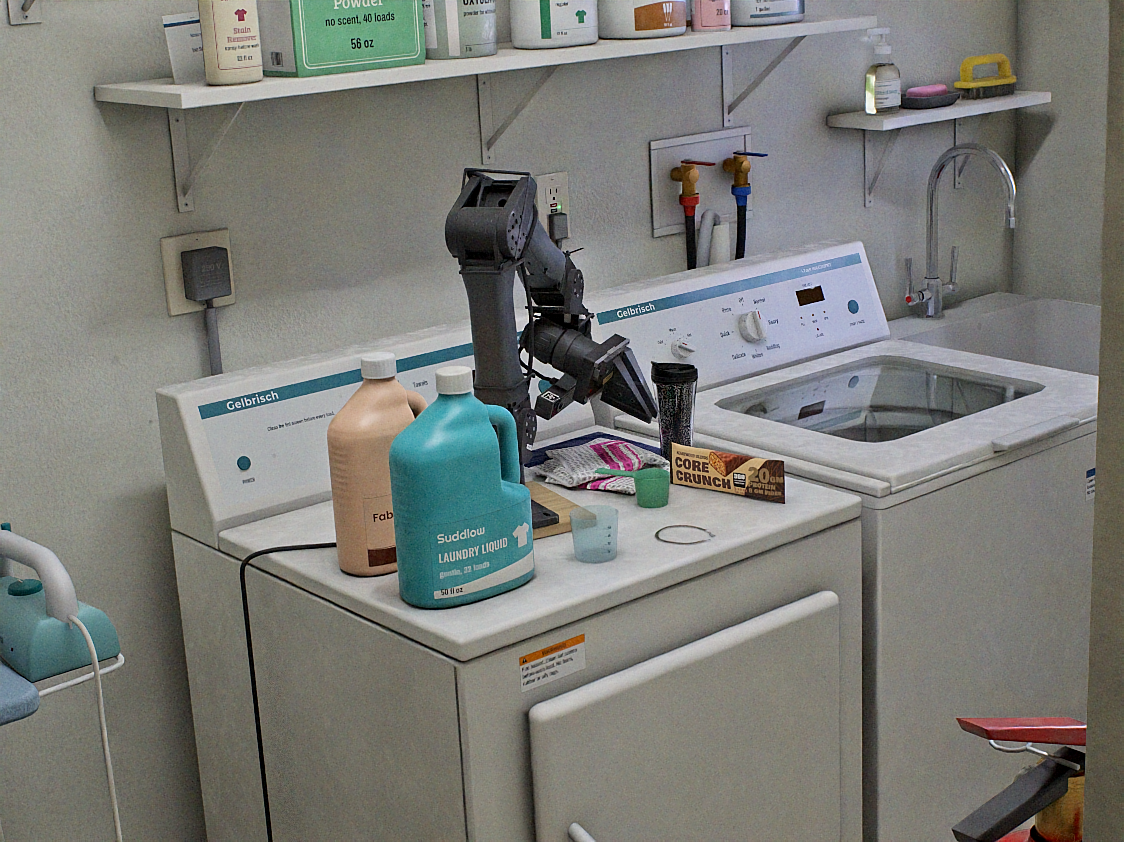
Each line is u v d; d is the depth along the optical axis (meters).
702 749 2.254
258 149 2.630
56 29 2.399
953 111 3.427
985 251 3.799
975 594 2.639
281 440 2.501
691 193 3.148
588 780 2.132
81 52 2.427
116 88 2.395
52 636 2.073
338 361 2.583
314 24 2.389
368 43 2.449
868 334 3.236
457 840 2.107
